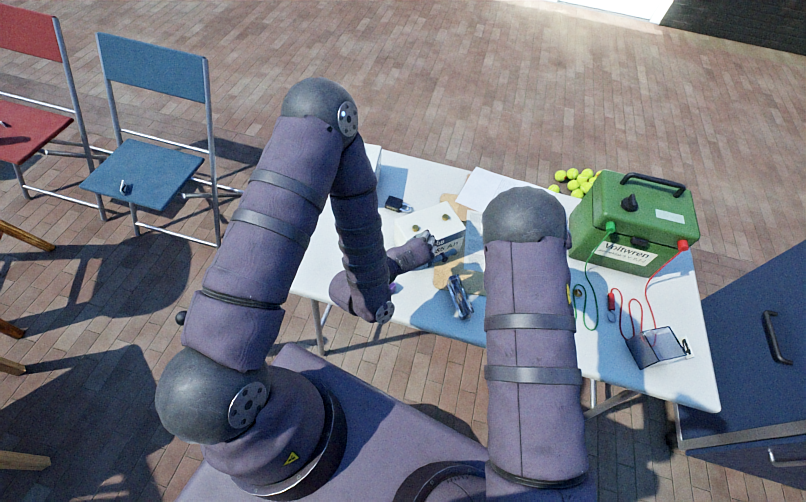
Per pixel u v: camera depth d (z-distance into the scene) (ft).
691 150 8.469
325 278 3.323
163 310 5.483
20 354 5.000
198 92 4.721
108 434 4.582
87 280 5.642
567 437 1.115
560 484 1.083
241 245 1.328
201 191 6.731
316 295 3.238
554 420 1.114
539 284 1.239
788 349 3.666
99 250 5.930
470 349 5.530
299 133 1.437
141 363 5.060
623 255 3.408
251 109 8.043
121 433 4.599
